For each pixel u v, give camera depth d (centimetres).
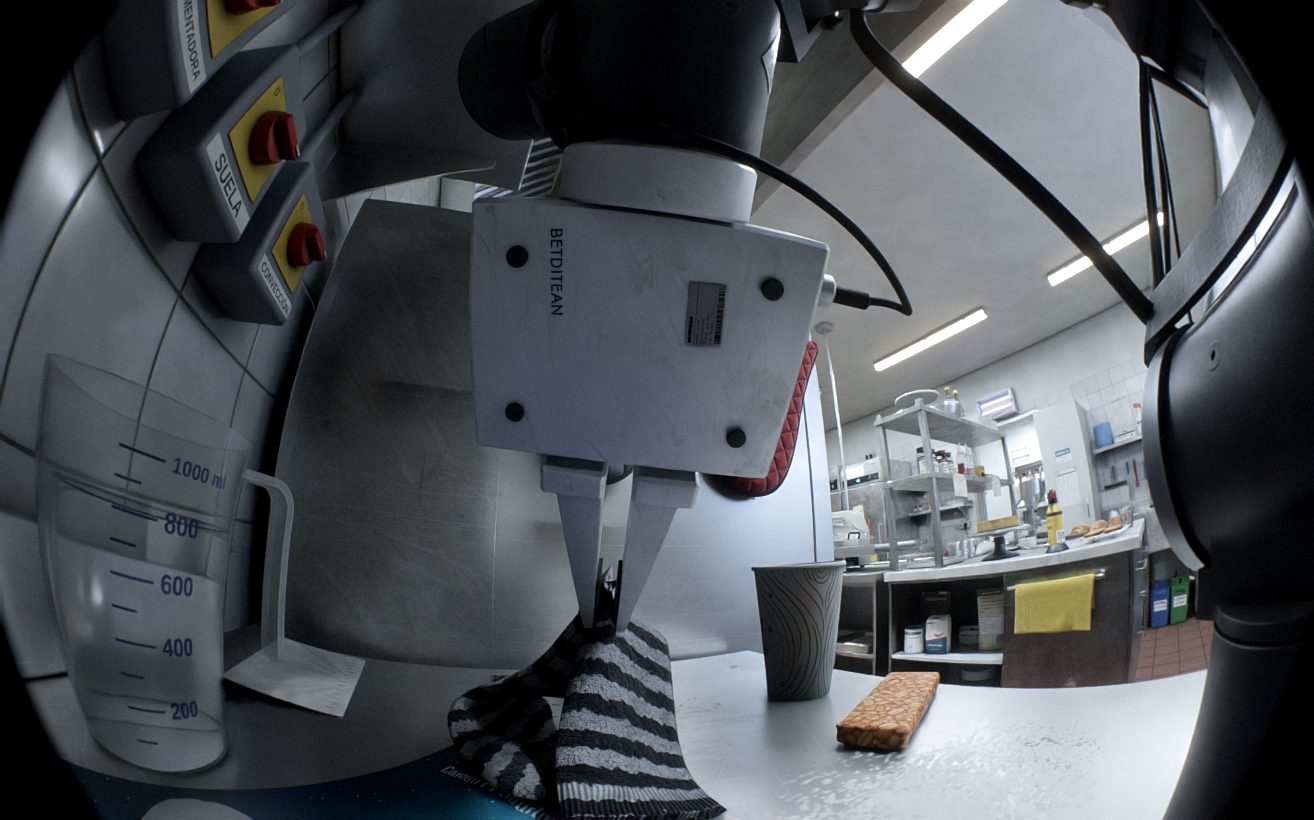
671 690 20.3
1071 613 83.5
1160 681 8.3
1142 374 201.5
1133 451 207.8
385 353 41.4
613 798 12.0
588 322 11.5
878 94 131.1
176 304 16.3
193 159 9.5
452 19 25.9
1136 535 70.7
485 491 42.6
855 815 11.2
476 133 41.0
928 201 185.7
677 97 8.0
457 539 39.9
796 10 9.2
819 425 66.8
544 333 11.7
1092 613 79.1
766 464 13.9
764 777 16.1
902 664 156.2
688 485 14.5
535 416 12.9
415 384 42.2
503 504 43.1
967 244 211.4
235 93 10.5
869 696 22.5
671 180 9.0
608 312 11.4
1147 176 6.3
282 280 24.7
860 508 436.2
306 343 37.3
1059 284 225.0
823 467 64.6
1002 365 352.6
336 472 35.9
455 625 37.1
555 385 12.5
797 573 29.7
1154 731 5.4
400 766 13.5
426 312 44.7
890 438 489.5
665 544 49.7
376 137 37.9
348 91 29.5
